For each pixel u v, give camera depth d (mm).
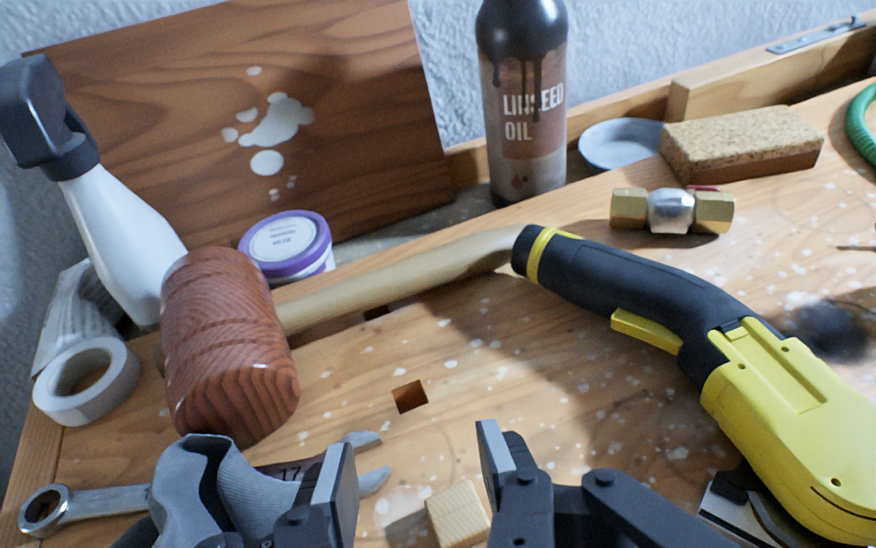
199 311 306
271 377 288
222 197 472
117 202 364
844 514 212
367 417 322
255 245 443
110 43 400
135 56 408
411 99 488
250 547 126
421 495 282
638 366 321
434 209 546
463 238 387
